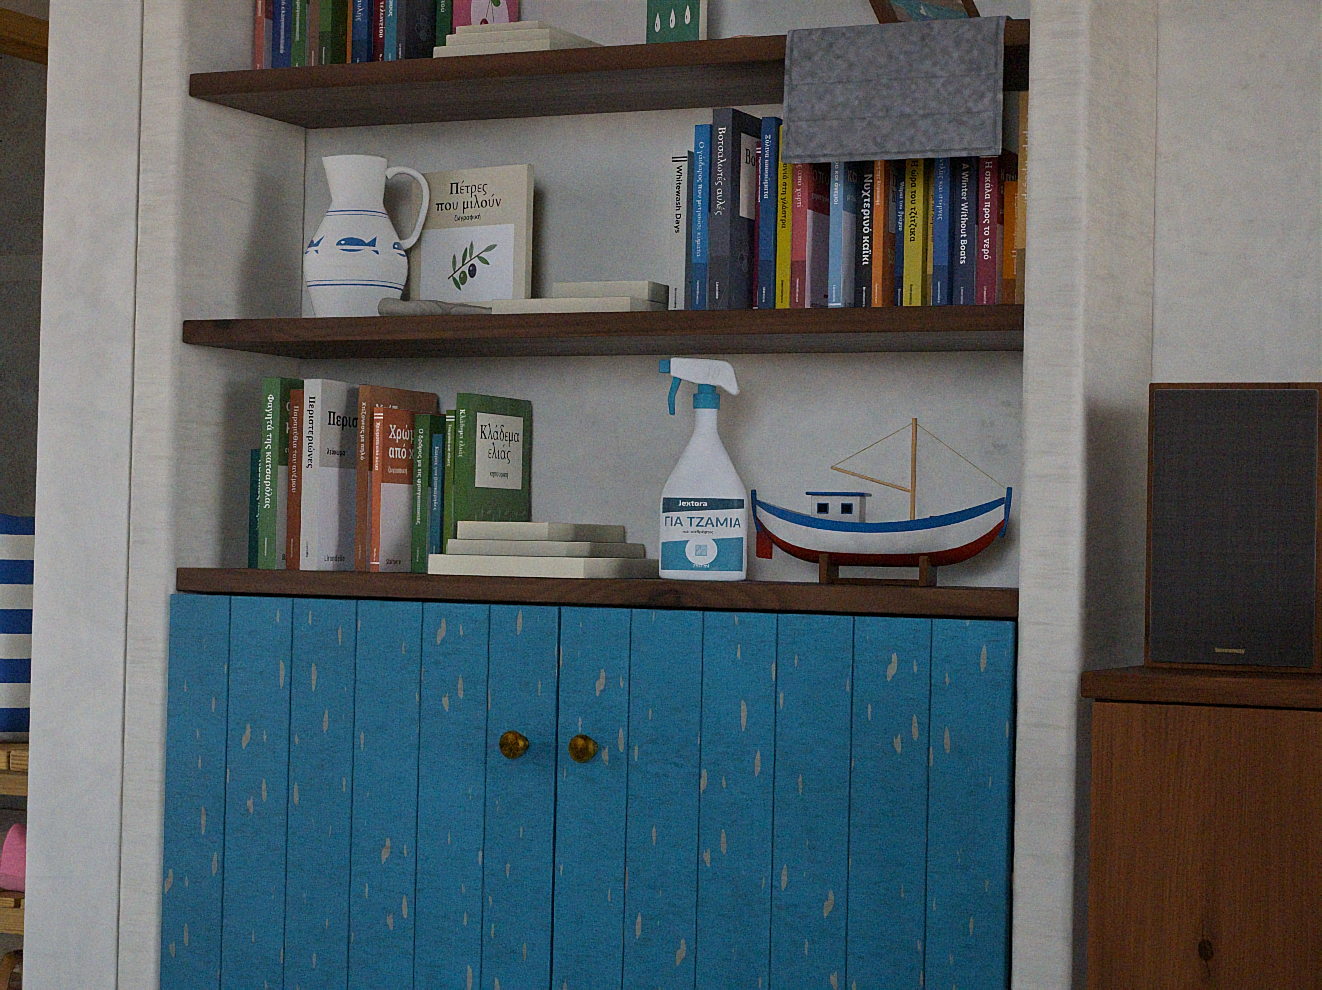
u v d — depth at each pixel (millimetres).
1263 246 3213
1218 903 2761
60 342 3588
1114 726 2812
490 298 3535
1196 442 2922
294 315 3758
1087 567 3022
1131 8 3158
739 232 3264
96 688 3547
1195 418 2923
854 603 3110
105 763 3537
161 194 3524
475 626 3302
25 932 3584
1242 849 2752
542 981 3249
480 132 3671
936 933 3039
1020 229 3112
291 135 3746
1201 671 2891
